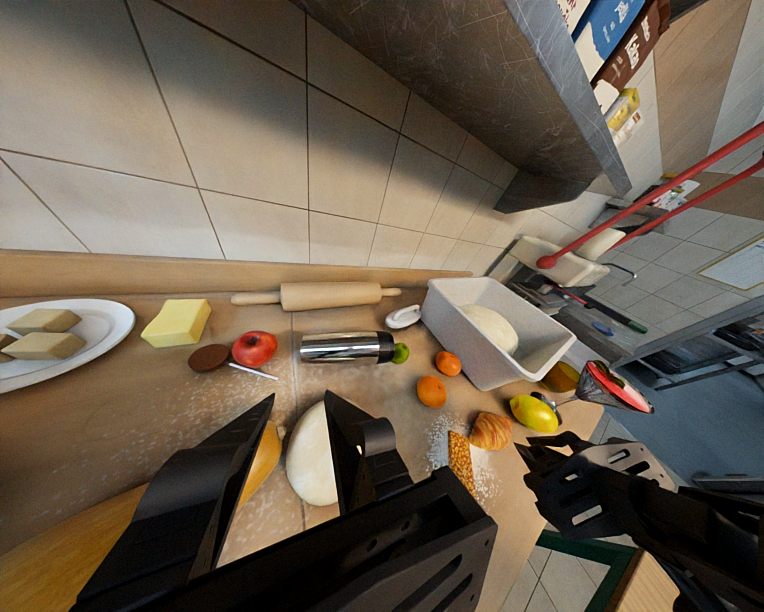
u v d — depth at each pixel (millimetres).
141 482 199
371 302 535
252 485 185
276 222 401
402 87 327
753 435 2250
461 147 447
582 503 170
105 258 308
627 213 535
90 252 317
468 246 756
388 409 340
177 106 249
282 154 326
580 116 239
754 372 4098
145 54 216
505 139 382
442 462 300
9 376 225
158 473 51
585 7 222
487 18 154
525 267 1064
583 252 742
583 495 183
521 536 259
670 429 1844
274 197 367
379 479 70
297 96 285
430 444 316
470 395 422
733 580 101
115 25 198
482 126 364
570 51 180
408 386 391
